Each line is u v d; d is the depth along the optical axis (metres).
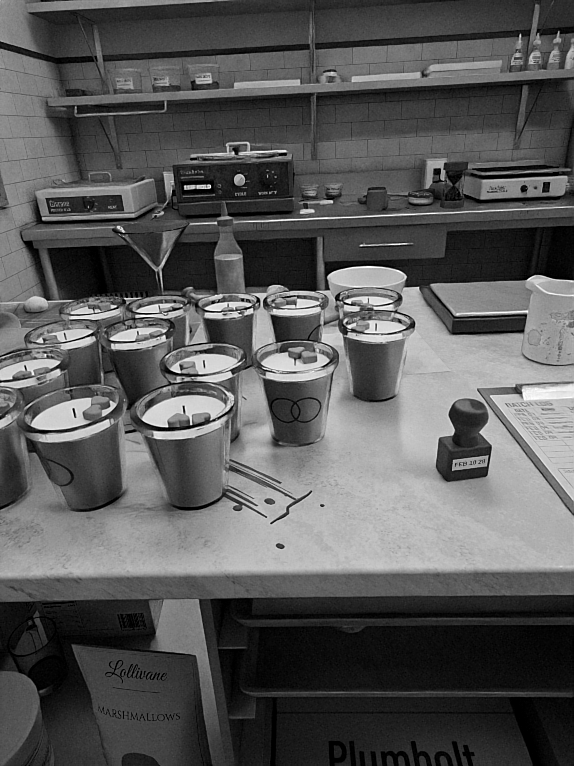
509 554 0.395
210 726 0.966
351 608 0.564
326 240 1.969
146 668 0.792
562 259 2.473
